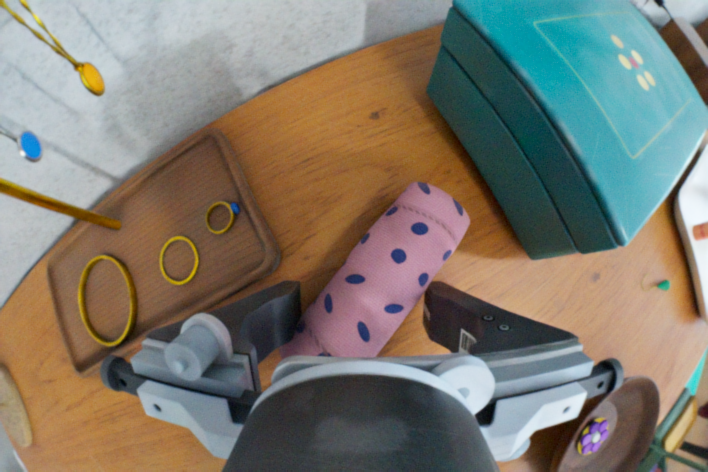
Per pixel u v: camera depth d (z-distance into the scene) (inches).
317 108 7.86
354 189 7.39
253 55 7.15
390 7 7.79
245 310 4.44
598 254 7.10
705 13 22.25
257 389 3.25
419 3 8.07
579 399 2.39
